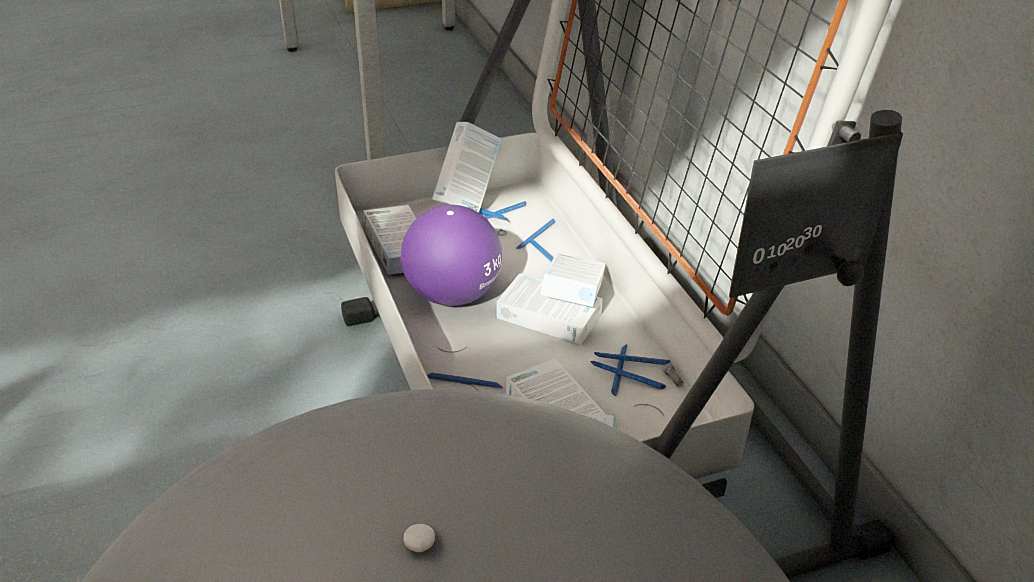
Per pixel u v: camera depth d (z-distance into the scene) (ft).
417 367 4.553
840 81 3.509
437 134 8.724
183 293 6.893
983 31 4.005
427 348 5.106
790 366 5.909
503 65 9.690
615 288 5.515
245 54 9.984
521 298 5.261
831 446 5.597
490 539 2.192
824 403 5.646
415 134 8.720
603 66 6.962
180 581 2.236
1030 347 4.111
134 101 9.152
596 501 2.378
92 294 6.872
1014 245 4.080
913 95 4.459
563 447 2.560
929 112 4.386
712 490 4.435
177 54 9.965
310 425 2.687
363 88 6.441
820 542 5.264
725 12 5.790
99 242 7.366
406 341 4.689
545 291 5.125
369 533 2.196
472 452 2.446
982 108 4.092
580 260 5.492
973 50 4.075
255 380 6.205
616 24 7.202
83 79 9.498
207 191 7.942
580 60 7.963
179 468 5.623
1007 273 4.147
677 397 4.840
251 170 8.206
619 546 2.275
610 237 5.448
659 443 4.068
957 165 4.291
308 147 8.517
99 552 5.160
